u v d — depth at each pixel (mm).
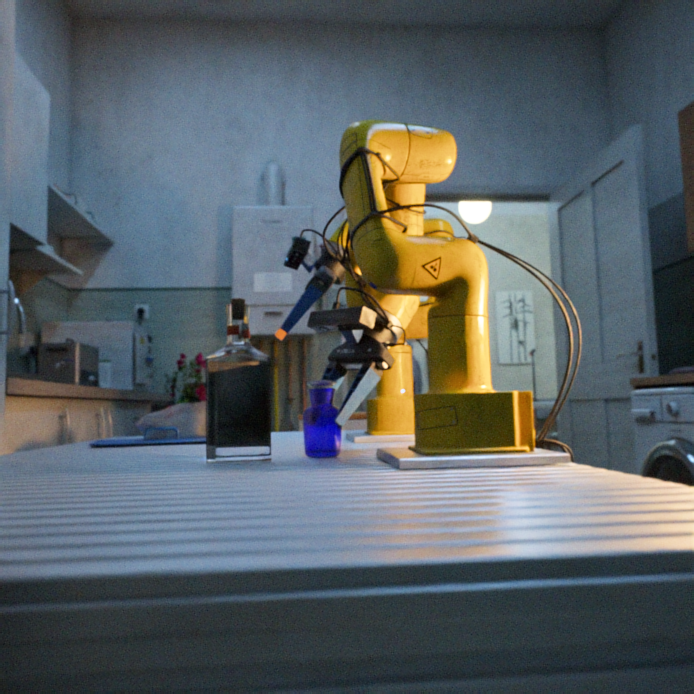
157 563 308
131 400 2845
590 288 3359
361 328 945
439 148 904
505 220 7132
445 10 3785
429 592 298
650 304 2833
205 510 469
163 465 861
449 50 3924
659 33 3407
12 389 1542
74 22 3767
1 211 1497
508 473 667
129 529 399
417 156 896
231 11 3746
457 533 363
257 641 299
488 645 307
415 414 826
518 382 6965
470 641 307
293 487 590
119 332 3140
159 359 3614
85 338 3125
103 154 3704
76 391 1989
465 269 814
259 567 298
